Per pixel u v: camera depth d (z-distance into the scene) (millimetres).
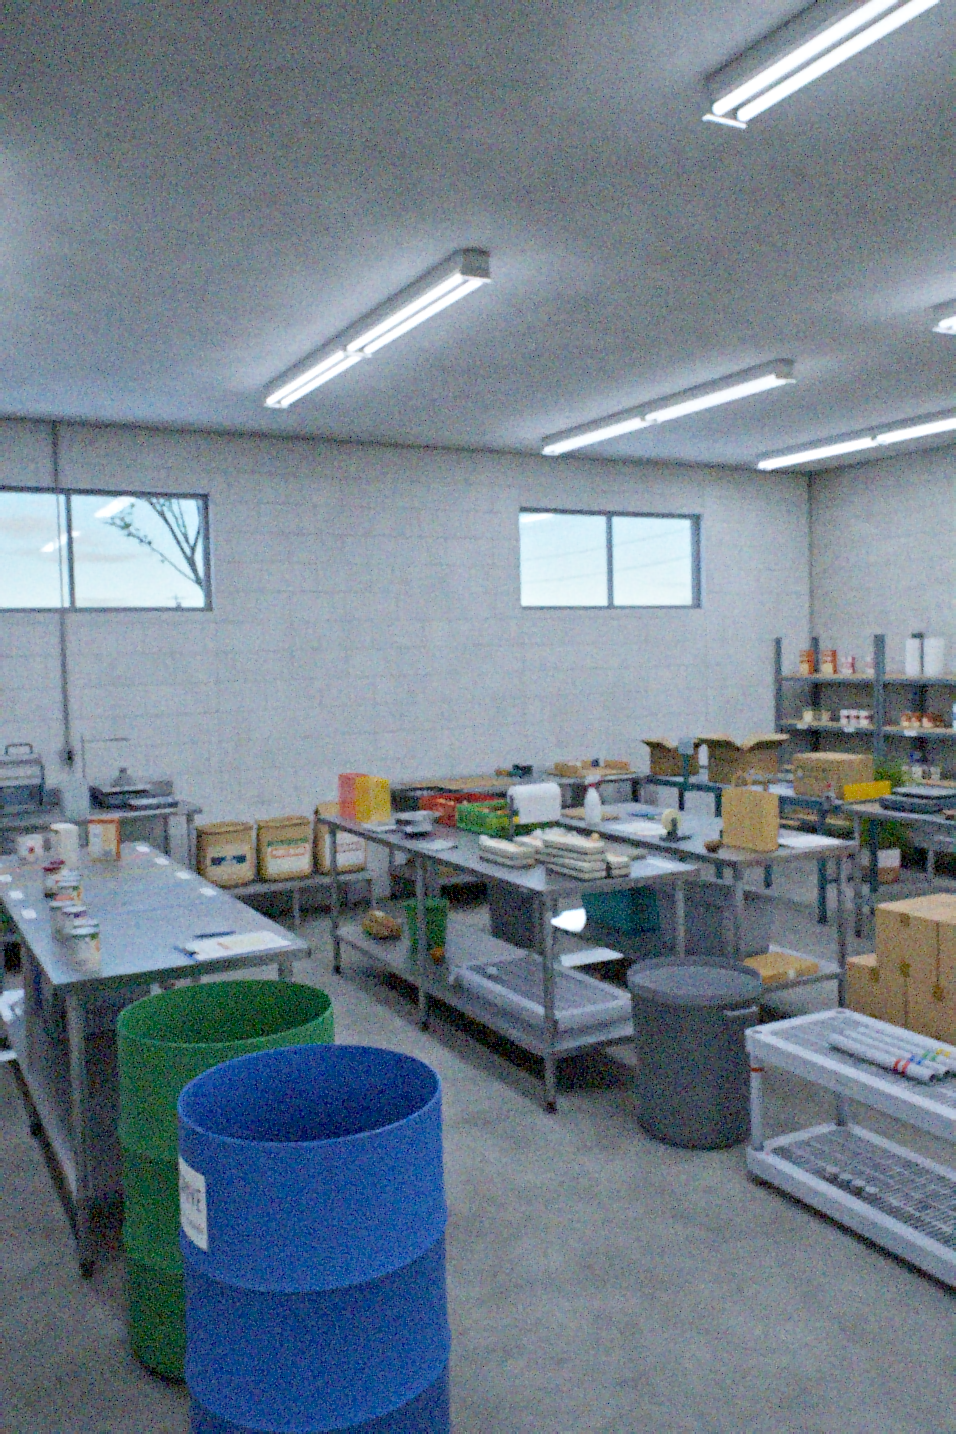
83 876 4807
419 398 6809
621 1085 4699
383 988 6142
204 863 7352
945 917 4398
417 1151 2321
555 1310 3112
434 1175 2386
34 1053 4320
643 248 4340
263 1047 2802
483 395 6772
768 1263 3322
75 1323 3107
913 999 4477
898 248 4410
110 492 7452
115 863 5096
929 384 6773
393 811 6547
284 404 6422
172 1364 2827
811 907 7775
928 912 4486
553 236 4191
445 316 5157
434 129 3309
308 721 8071
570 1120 4363
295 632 8004
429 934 5899
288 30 2766
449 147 3429
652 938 6071
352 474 8163
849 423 7922
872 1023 3871
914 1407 2683
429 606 8484
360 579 8219
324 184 3677
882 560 9522
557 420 7567
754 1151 3824
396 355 5812
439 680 8544
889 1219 3351
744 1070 4099
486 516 8684
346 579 8169
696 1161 3990
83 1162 3309
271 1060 2713
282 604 7952
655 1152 4069
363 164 3534
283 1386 2217
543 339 5580
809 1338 2959
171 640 7601
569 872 4535
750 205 3941
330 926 7573
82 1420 2710
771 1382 2787
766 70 2886
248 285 4658
